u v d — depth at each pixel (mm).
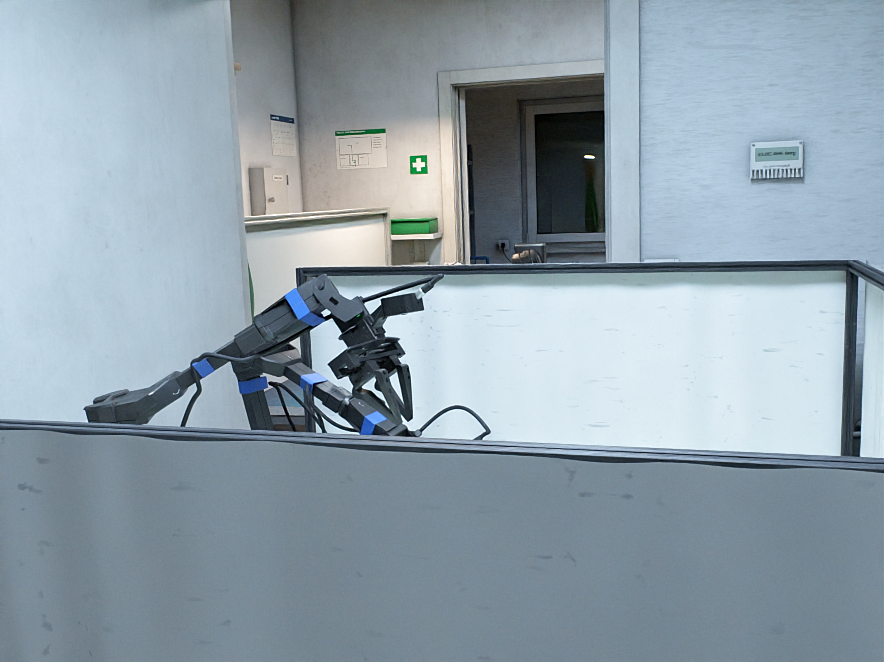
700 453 522
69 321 1781
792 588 495
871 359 1659
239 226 2450
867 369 1683
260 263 3192
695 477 501
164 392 1182
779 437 1865
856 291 1745
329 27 4800
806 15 1917
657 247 2076
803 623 498
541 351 1979
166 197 2060
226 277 2293
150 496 610
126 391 1246
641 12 2005
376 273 2028
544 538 532
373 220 4438
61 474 631
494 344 2001
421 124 4748
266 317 1214
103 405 1167
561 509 524
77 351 1803
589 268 1892
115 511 620
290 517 585
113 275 1898
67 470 626
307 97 4896
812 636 499
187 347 2144
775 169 1964
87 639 648
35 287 1696
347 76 4816
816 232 1979
